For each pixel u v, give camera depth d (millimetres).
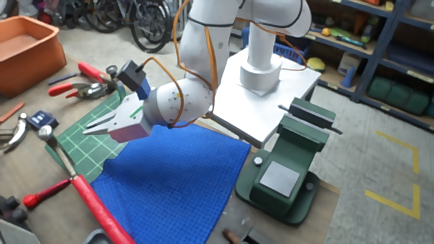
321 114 452
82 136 573
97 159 523
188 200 456
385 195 1360
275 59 756
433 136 1729
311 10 2154
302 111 465
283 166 425
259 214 440
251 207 451
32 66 704
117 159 520
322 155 1617
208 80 454
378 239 1159
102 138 570
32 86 742
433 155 1582
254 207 451
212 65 330
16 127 559
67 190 464
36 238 361
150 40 2792
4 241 271
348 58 2058
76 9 3125
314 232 409
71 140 562
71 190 465
